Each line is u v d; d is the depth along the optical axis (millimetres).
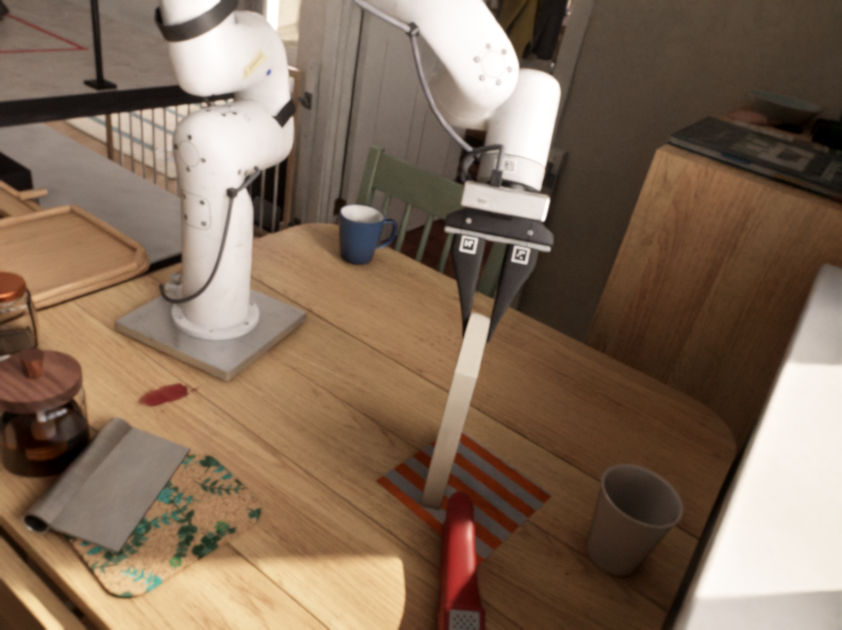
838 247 945
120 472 715
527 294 2228
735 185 995
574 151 1962
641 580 736
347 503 753
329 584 662
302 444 820
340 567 680
